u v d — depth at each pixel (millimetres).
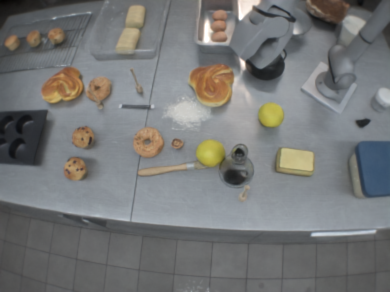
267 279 1404
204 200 711
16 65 946
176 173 745
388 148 644
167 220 694
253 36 506
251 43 515
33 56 978
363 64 870
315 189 703
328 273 1384
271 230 669
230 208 698
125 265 1475
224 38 889
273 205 694
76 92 850
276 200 699
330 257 1422
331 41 917
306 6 939
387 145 648
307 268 1409
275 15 490
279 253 1459
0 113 833
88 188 739
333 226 659
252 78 859
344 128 771
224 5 971
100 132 810
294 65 875
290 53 897
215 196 714
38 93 893
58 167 770
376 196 606
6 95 906
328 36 928
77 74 885
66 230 1570
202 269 1450
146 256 1494
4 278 1433
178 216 697
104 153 781
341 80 696
